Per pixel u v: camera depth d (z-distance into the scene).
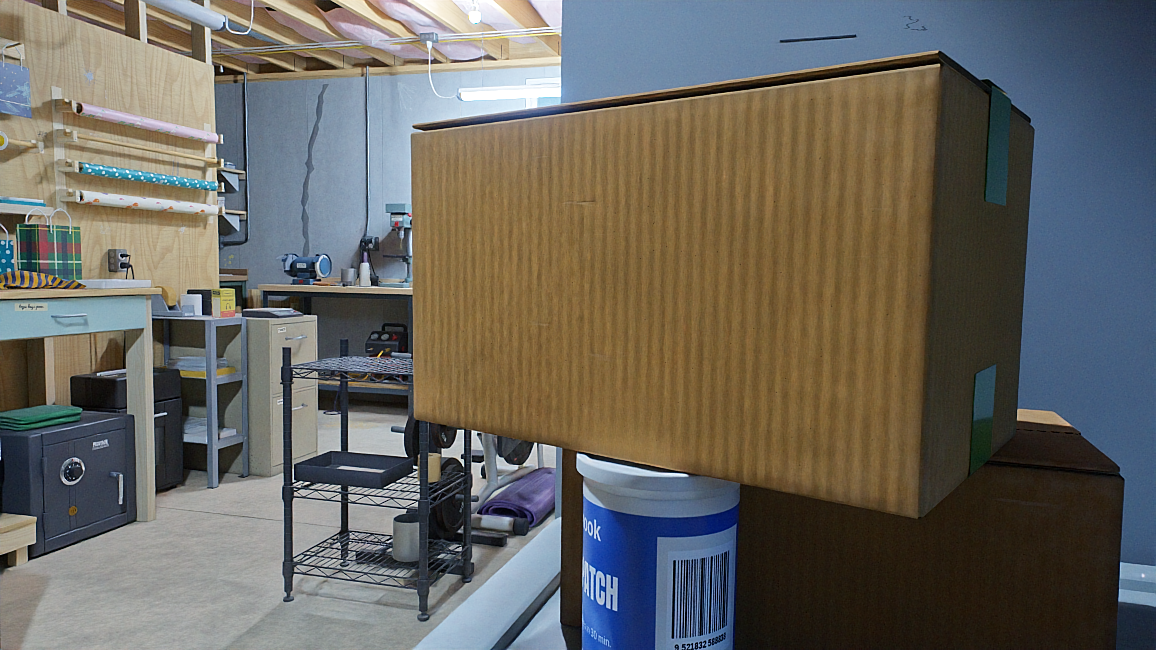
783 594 0.513
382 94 5.733
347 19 4.832
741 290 0.394
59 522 2.825
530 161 0.470
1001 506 0.466
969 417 0.408
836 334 0.366
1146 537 0.701
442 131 0.513
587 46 0.810
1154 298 0.687
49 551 2.796
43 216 3.308
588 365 0.454
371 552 2.507
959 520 0.474
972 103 0.372
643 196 0.424
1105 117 0.688
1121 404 0.699
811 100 0.366
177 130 3.841
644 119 0.421
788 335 0.380
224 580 2.575
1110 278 0.695
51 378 3.258
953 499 0.474
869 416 0.360
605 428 0.450
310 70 6.068
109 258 3.597
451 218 0.513
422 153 0.525
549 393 0.473
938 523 0.478
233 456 3.850
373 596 2.460
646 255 0.426
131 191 3.710
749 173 0.387
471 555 2.571
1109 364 0.699
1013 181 0.456
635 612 0.432
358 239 5.868
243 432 3.775
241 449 3.835
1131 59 0.680
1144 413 0.695
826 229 0.366
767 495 0.512
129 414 3.096
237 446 3.840
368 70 5.742
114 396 3.270
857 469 0.365
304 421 4.028
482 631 0.533
